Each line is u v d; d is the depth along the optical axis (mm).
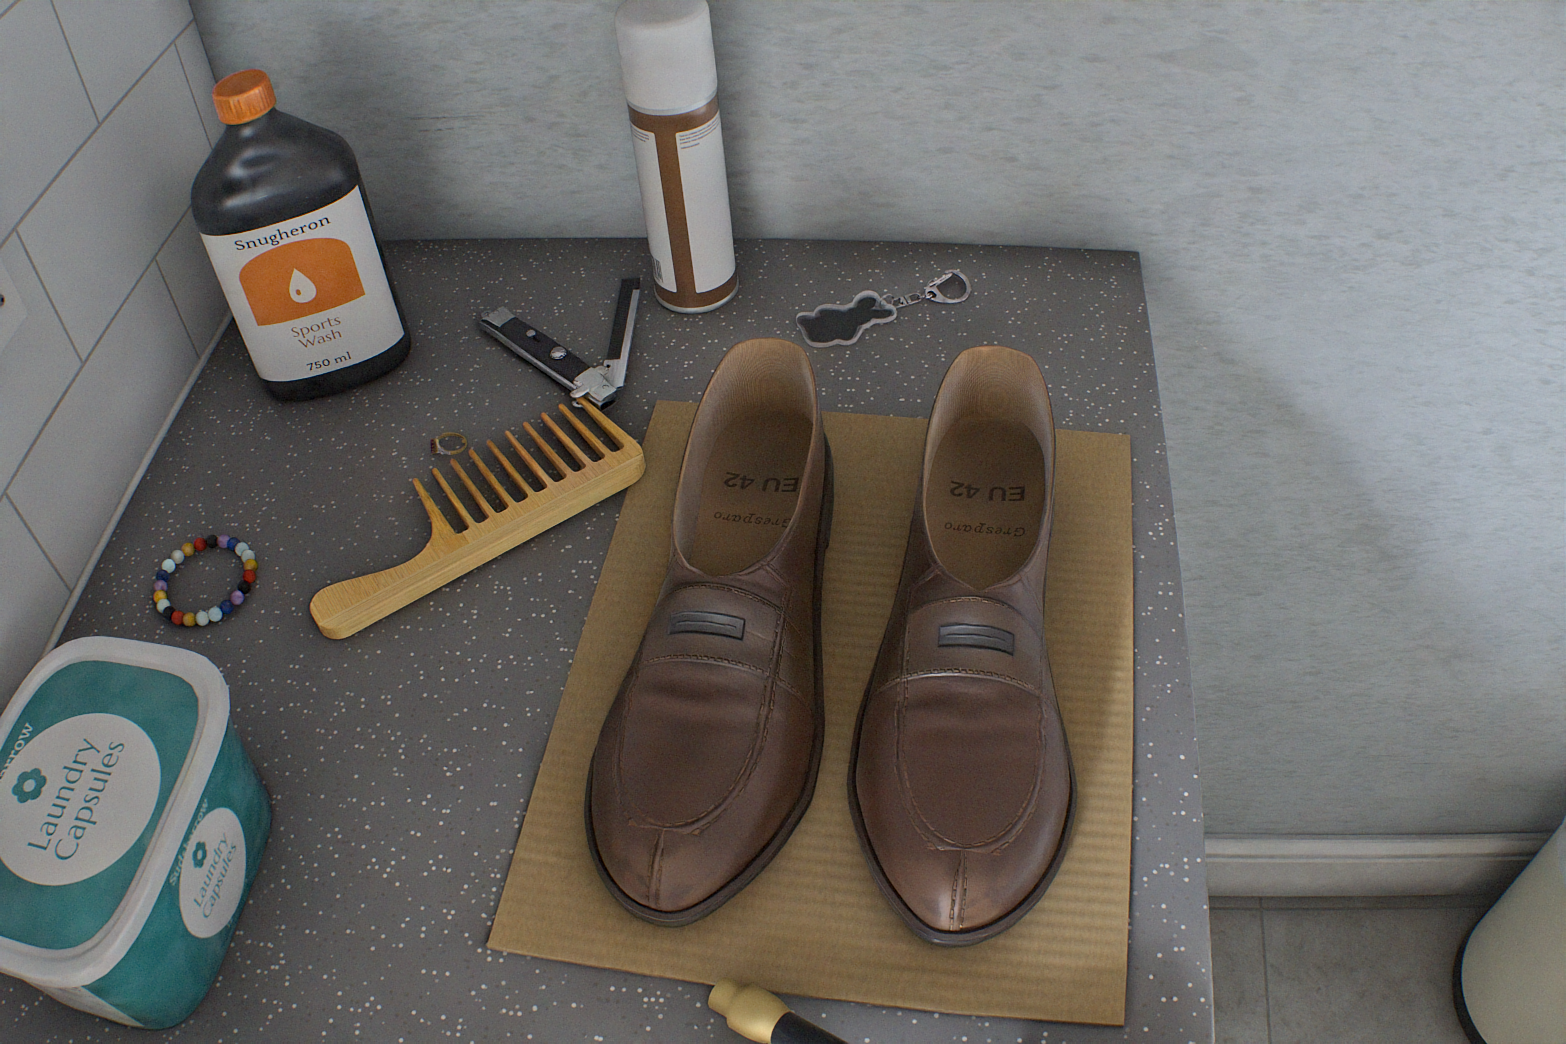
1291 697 1189
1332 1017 1354
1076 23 720
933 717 551
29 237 627
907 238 853
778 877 555
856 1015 513
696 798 540
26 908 460
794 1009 517
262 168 670
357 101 810
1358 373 888
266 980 532
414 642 655
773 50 758
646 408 760
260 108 652
